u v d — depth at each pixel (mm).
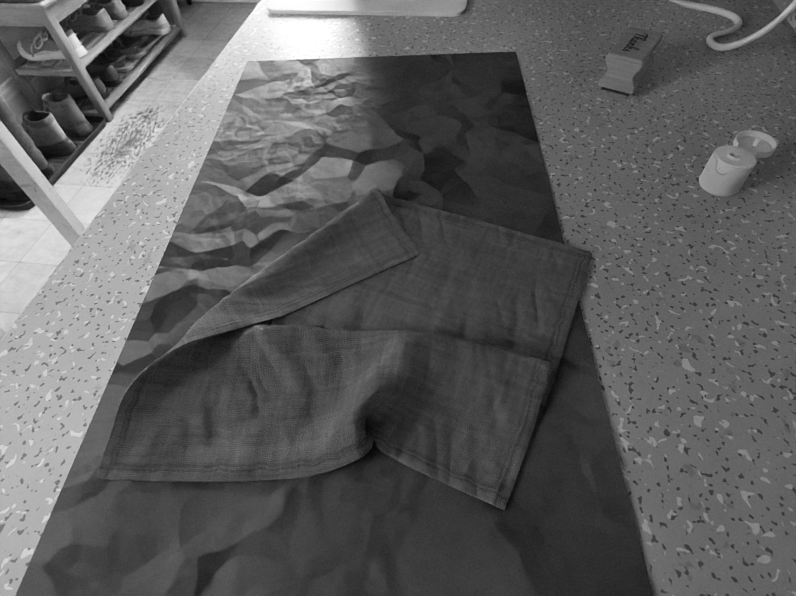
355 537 224
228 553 222
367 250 332
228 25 2651
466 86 459
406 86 464
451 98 448
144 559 222
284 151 409
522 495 232
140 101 2204
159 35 2484
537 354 278
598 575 211
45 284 329
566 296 302
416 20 552
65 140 1931
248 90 472
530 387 261
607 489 232
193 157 411
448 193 367
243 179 388
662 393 262
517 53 496
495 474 238
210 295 316
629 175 373
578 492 232
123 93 2254
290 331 279
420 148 403
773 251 320
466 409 258
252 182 385
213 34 2591
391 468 243
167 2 2448
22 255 1631
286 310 303
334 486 239
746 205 348
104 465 247
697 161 380
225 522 231
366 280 317
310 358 278
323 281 316
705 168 355
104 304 317
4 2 1748
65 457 254
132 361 288
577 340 284
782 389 261
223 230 353
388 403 257
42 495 243
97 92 2019
